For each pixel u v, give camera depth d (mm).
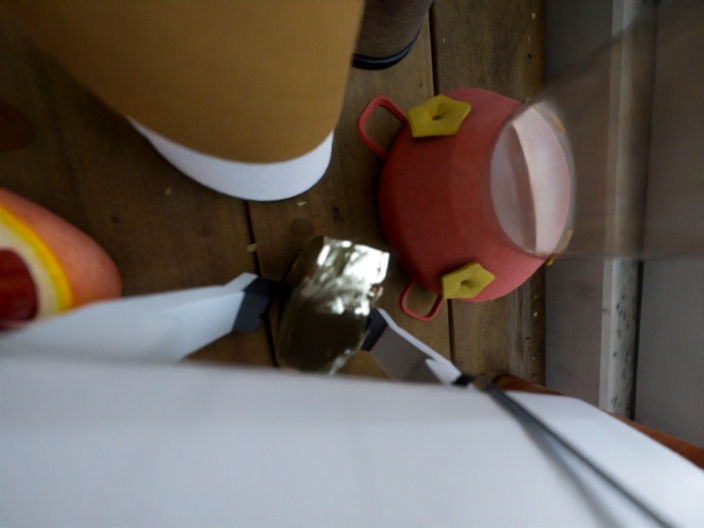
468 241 66
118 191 55
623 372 131
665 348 123
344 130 78
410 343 54
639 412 137
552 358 147
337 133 77
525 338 136
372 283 50
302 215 75
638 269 128
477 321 116
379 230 87
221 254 66
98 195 54
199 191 62
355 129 80
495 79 108
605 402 124
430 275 75
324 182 77
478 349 118
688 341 115
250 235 71
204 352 66
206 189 63
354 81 79
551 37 122
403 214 68
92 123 53
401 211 68
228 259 66
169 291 61
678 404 121
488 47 105
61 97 50
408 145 66
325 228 78
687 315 114
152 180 58
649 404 132
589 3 106
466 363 115
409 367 53
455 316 109
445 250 69
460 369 114
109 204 55
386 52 76
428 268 73
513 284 86
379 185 79
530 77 120
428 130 61
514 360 133
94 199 54
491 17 104
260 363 72
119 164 55
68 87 51
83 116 52
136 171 56
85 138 52
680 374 119
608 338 119
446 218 64
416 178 65
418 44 89
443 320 106
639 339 132
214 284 65
